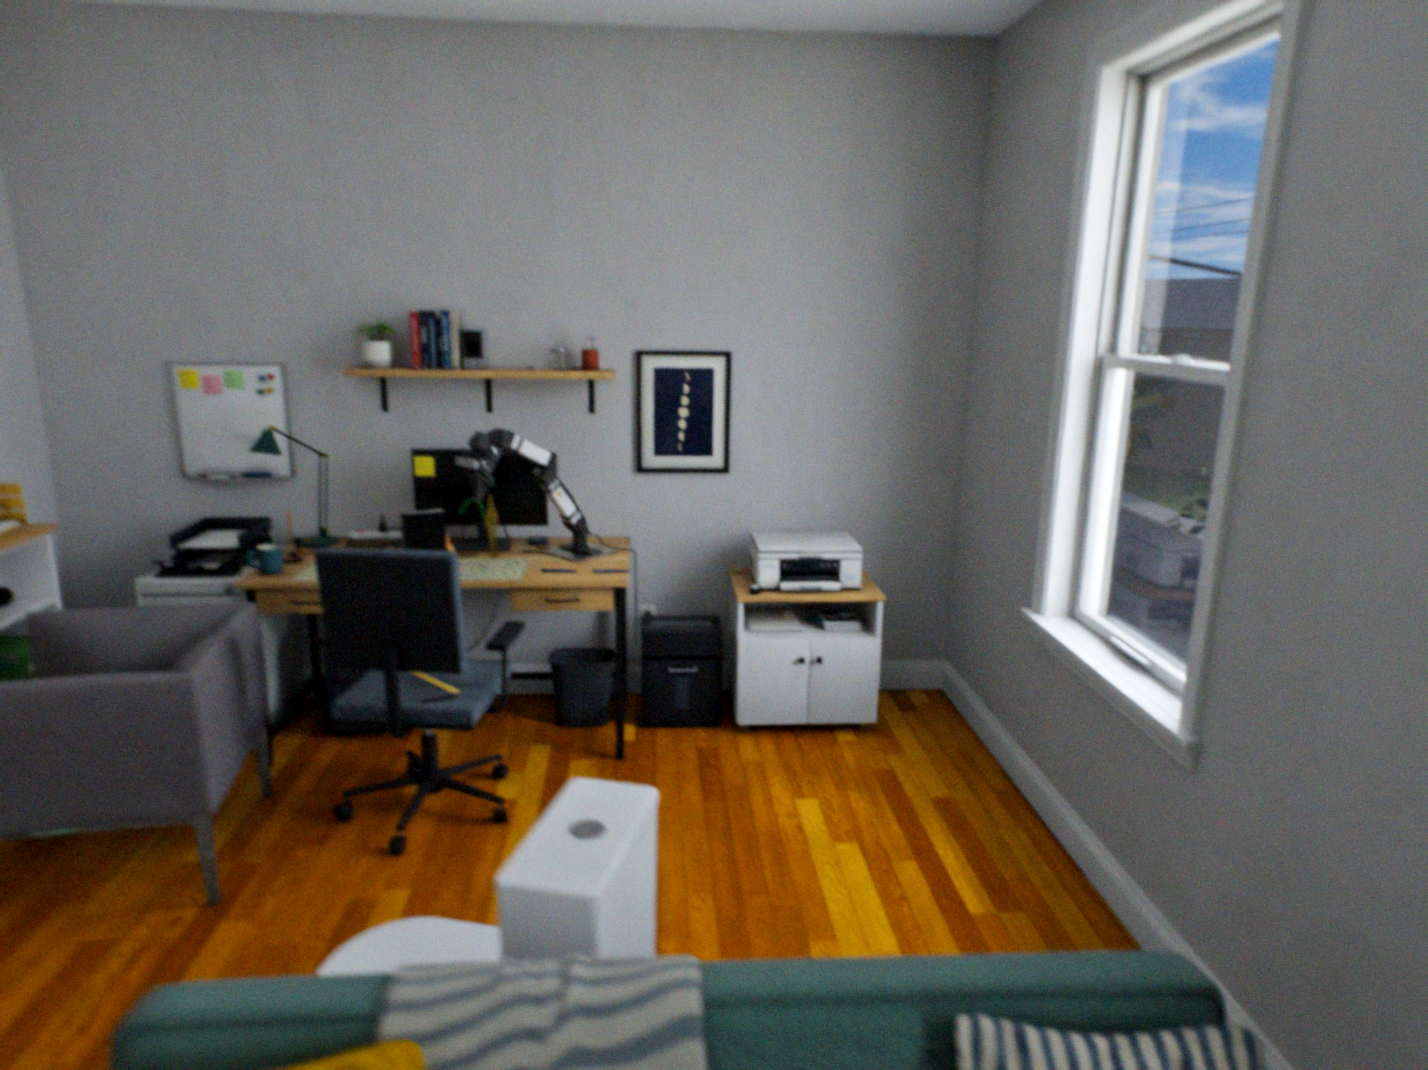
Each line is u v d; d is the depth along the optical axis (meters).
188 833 3.251
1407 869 1.812
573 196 3.929
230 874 3.024
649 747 3.902
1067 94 3.234
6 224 3.799
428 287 3.978
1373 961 1.899
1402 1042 1.832
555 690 4.043
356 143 3.833
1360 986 1.934
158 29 3.699
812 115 3.914
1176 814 2.579
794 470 4.257
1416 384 1.785
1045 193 3.405
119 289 3.907
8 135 3.754
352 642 3.009
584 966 1.403
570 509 3.851
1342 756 1.973
